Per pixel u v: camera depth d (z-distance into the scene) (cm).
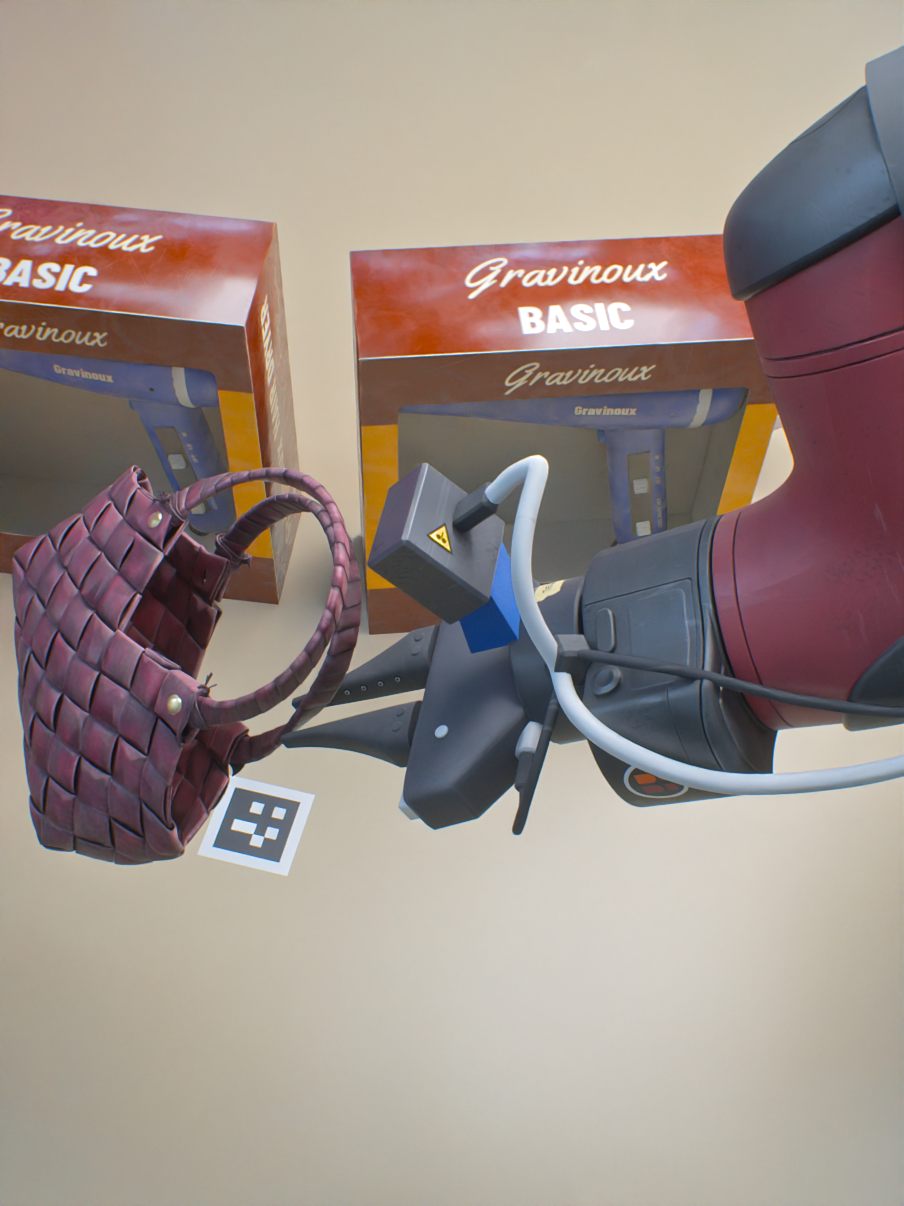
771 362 45.3
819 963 89.2
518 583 48.4
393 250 87.0
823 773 47.3
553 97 144.7
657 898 91.6
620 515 100.9
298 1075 84.2
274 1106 83.0
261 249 86.8
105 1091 83.3
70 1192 79.9
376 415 85.1
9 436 108.2
